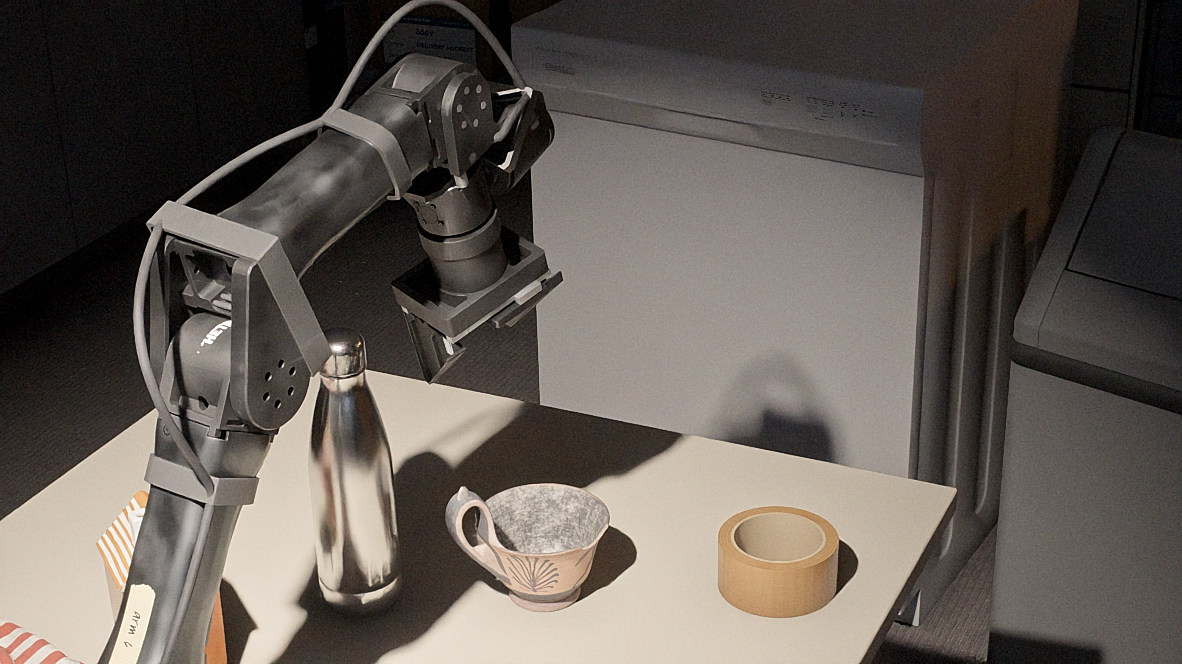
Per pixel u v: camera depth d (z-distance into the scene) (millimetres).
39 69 3789
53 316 3950
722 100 2593
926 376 2688
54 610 1671
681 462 1874
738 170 2656
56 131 3866
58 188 3901
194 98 4268
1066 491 2376
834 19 2702
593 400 2952
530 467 1873
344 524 1602
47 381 3690
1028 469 2401
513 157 1428
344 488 1587
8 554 1754
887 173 2539
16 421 3548
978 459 2999
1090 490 2352
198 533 1239
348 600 1635
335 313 3931
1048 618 2463
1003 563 2479
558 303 2913
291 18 4563
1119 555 2359
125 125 4063
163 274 1249
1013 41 2712
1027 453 2393
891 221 2563
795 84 2522
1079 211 2341
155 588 1257
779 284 2694
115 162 4053
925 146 2479
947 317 2714
